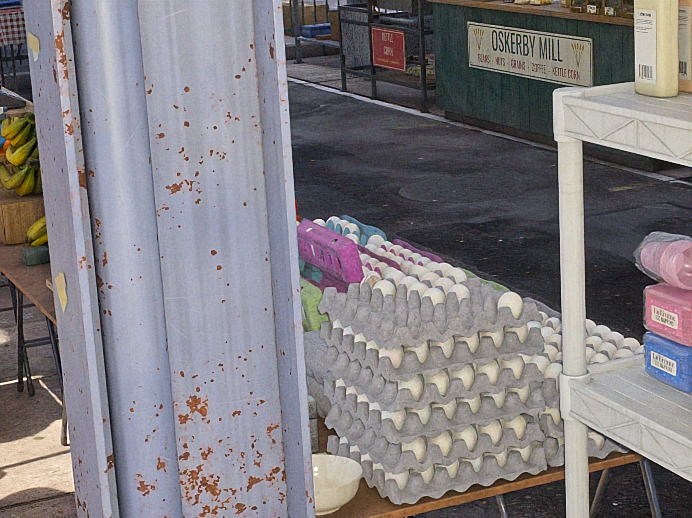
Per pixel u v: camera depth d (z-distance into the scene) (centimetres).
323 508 255.3
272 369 196.1
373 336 256.9
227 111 186.6
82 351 180.2
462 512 437.3
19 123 465.9
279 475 199.6
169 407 184.0
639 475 455.8
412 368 255.5
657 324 239.6
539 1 965.5
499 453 264.5
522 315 261.1
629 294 640.5
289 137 183.5
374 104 1180.8
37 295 405.3
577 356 242.3
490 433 264.2
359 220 800.7
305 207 838.5
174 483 186.0
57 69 170.6
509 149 969.2
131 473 183.6
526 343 265.5
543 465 269.4
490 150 969.5
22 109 723.4
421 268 281.3
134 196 175.7
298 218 432.6
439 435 260.9
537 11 947.0
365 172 923.5
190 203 187.1
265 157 189.1
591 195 827.4
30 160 460.9
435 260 367.3
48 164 181.6
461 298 267.3
